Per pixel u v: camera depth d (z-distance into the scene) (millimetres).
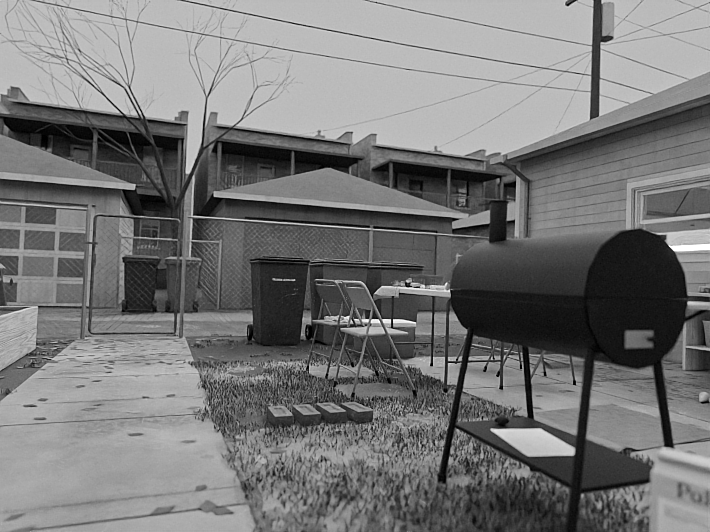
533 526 1713
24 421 2679
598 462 1676
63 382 3620
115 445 2361
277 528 1640
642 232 1526
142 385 3612
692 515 1154
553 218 7453
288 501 1841
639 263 1520
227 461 2180
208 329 7320
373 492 1942
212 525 1645
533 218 7857
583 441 1464
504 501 1857
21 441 2371
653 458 2439
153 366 4343
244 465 2172
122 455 2237
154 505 1771
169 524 1642
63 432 2522
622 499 1951
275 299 5849
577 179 7059
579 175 7023
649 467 1646
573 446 1833
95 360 4533
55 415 2807
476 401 3367
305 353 5394
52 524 1616
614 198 6461
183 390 3503
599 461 1686
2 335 3956
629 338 1495
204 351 5292
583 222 6919
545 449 1787
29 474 1998
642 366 1518
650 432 2869
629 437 2759
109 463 2140
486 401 3490
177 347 5479
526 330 1730
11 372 3918
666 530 1192
